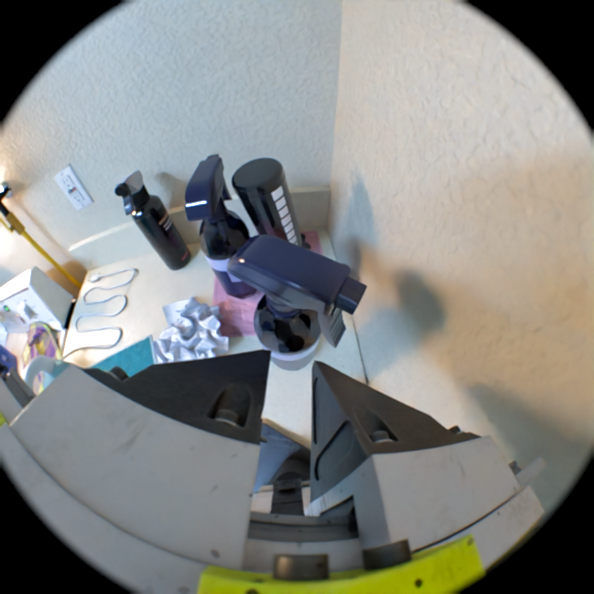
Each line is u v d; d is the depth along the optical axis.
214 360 0.063
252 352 0.083
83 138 0.170
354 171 0.252
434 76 0.065
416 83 0.083
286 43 0.145
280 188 0.215
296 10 0.095
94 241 0.359
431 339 0.145
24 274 0.225
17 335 0.309
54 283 0.313
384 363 0.240
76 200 0.260
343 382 0.071
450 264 0.116
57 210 0.257
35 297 0.251
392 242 0.194
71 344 0.321
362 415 0.050
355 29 0.100
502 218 0.066
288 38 0.137
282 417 0.279
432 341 0.143
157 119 0.209
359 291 0.113
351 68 0.155
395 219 0.180
